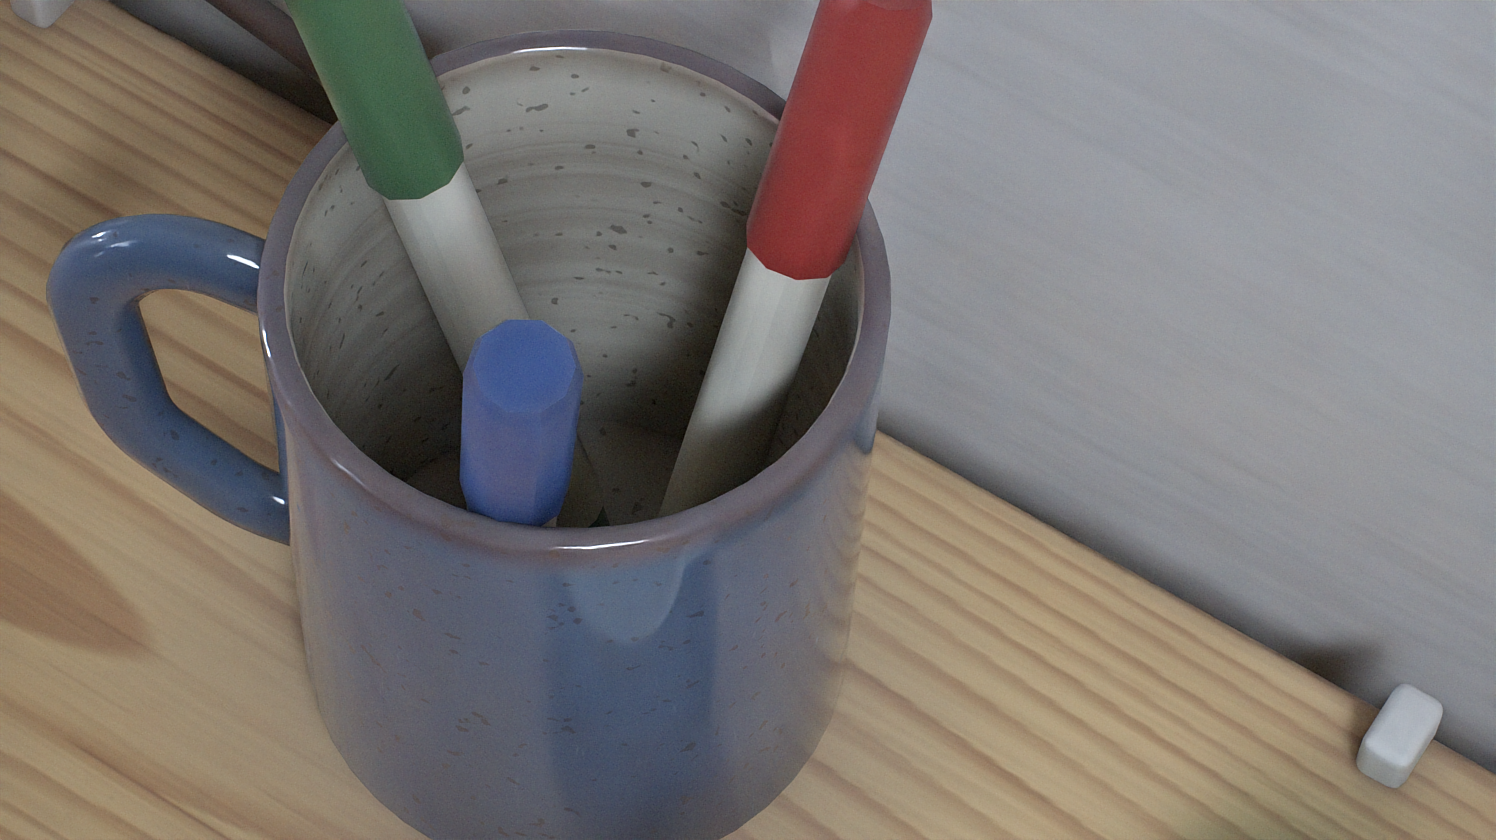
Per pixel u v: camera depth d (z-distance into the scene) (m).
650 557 0.500
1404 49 0.517
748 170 0.547
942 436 0.652
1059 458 0.636
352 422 0.576
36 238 0.636
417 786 0.564
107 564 0.604
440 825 0.570
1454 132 0.524
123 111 0.650
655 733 0.540
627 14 0.613
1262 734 0.595
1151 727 0.595
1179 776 0.591
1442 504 0.586
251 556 0.606
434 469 0.607
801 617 0.539
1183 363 0.597
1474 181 0.528
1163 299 0.588
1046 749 0.593
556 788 0.550
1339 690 0.601
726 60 0.607
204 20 0.689
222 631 0.598
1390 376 0.570
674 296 0.581
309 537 0.532
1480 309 0.548
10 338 0.625
